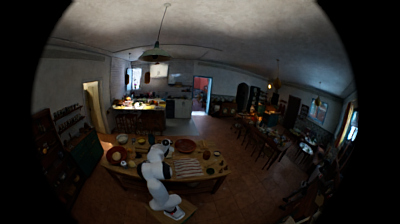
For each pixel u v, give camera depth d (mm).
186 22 1088
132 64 3872
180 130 3673
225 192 1291
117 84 2976
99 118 2222
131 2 317
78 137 785
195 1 531
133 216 500
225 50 2440
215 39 1754
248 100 5719
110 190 763
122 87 3461
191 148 1495
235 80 5134
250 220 501
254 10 444
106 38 873
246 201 961
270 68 2801
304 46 431
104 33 671
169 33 1514
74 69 596
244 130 3006
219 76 4918
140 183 1145
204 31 1414
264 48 1416
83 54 719
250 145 2836
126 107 2786
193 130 3759
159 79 4463
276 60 1742
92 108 2046
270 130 2279
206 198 1186
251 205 827
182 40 1975
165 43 2134
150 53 669
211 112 5337
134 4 376
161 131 3181
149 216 627
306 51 485
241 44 1689
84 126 1117
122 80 3362
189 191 1202
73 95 741
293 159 1588
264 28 721
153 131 3361
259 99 5698
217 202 1075
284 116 4154
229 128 4081
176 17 912
